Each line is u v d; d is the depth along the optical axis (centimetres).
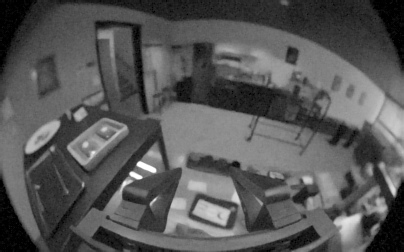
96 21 85.0
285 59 232.8
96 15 79.6
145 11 153.1
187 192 50.8
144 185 6.9
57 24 35.9
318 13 62.5
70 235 6.0
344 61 153.7
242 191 9.8
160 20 212.6
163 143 42.2
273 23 171.3
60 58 61.3
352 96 183.3
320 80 219.0
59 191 11.5
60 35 47.7
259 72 267.3
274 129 256.5
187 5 147.1
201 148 198.2
